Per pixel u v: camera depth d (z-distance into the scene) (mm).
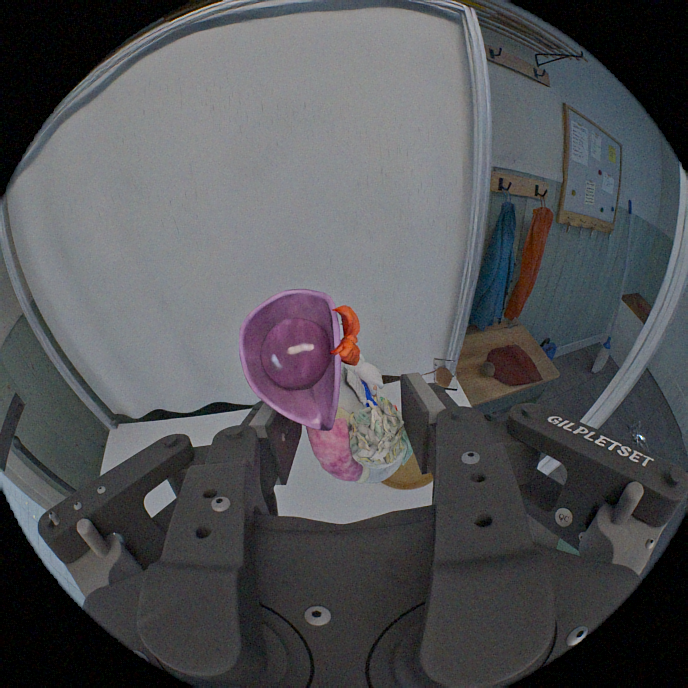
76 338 360
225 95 204
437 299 478
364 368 142
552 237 949
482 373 985
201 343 455
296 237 382
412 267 428
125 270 333
